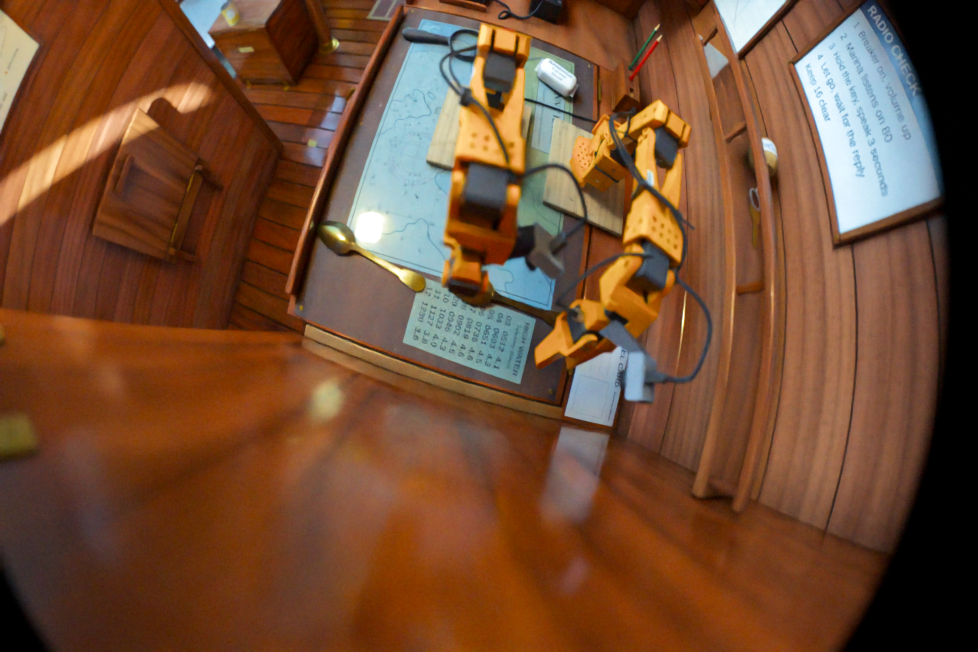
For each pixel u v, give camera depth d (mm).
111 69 354
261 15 1018
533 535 113
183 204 800
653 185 222
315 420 170
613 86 514
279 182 1387
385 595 63
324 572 63
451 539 100
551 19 539
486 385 441
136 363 104
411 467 157
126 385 82
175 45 551
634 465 249
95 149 392
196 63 673
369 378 344
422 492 133
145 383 96
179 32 542
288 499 88
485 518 123
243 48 1165
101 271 501
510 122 215
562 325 293
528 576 84
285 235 1349
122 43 353
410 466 158
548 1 498
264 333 340
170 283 840
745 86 163
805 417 112
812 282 130
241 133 1059
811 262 133
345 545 79
